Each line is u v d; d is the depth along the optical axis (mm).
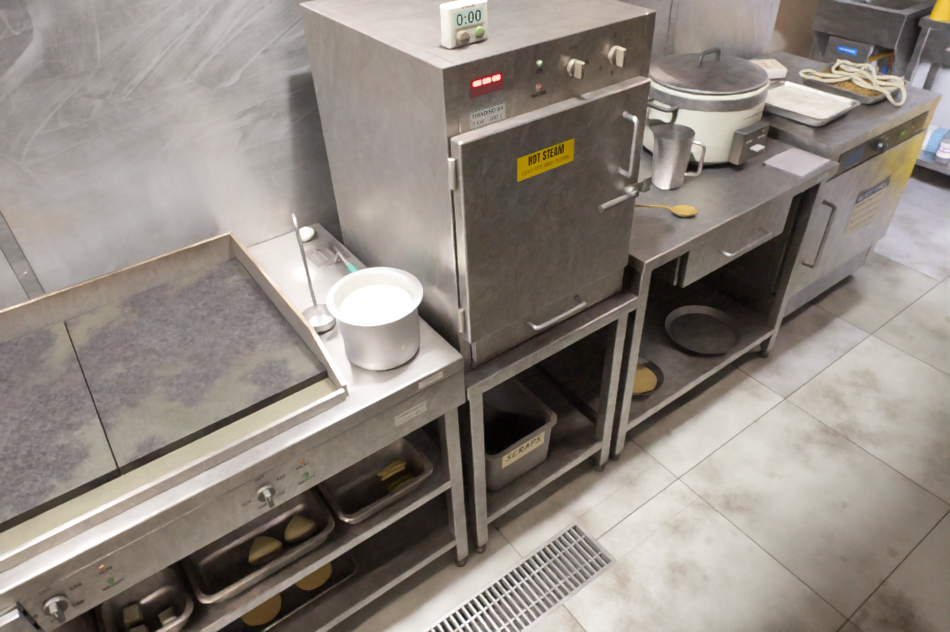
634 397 2297
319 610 1733
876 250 3237
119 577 1196
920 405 2437
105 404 1354
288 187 1846
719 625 1827
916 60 3381
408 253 1561
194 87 1572
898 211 3518
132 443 1269
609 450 2319
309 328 1409
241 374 1412
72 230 1566
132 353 1477
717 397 2501
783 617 1839
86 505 1185
